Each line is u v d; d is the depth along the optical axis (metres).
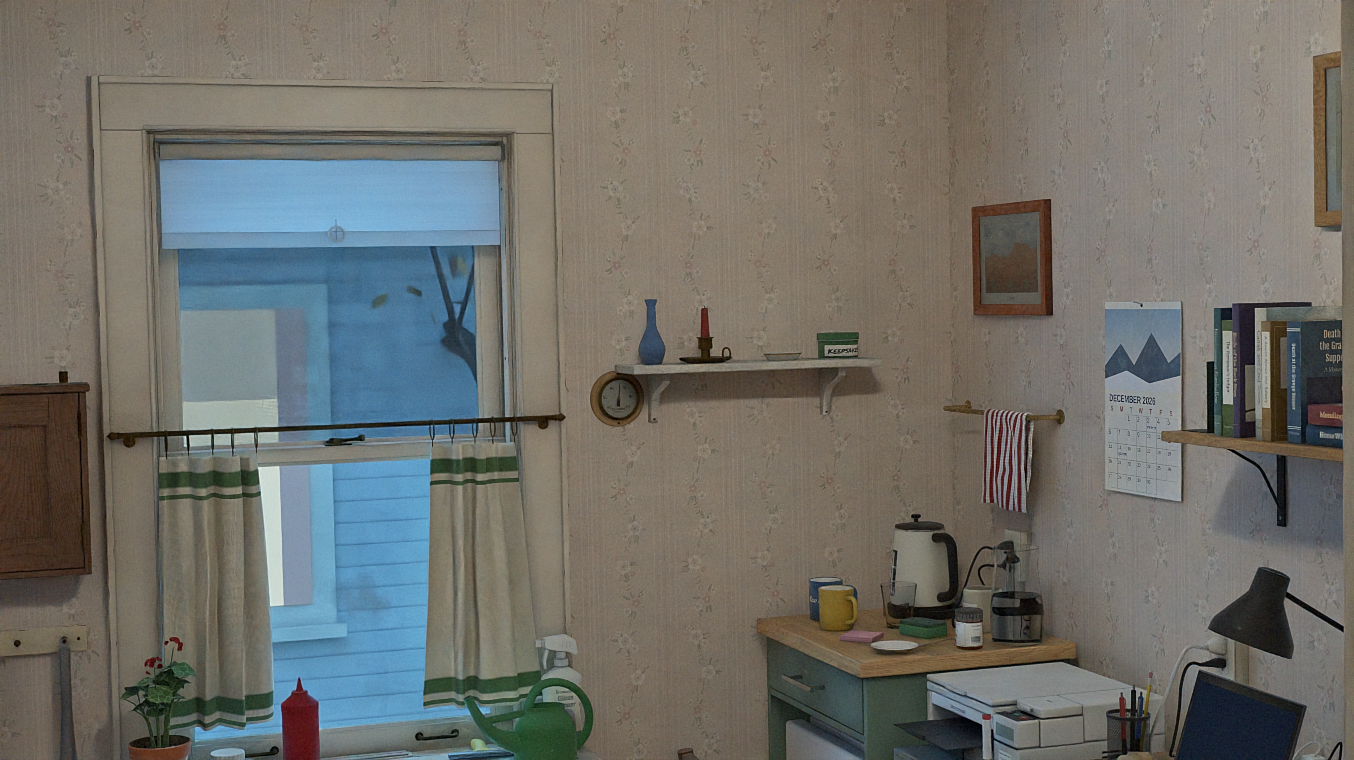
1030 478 4.363
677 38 4.458
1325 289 3.347
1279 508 3.477
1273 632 2.963
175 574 4.096
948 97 4.685
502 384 4.438
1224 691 3.272
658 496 4.483
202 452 4.186
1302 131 3.392
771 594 4.586
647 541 4.478
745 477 4.553
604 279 4.421
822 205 4.593
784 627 4.407
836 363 4.456
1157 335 3.836
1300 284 3.412
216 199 4.141
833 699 4.160
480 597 4.266
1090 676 3.928
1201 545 3.730
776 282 4.561
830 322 4.610
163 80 4.056
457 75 4.292
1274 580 2.993
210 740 4.221
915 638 4.234
